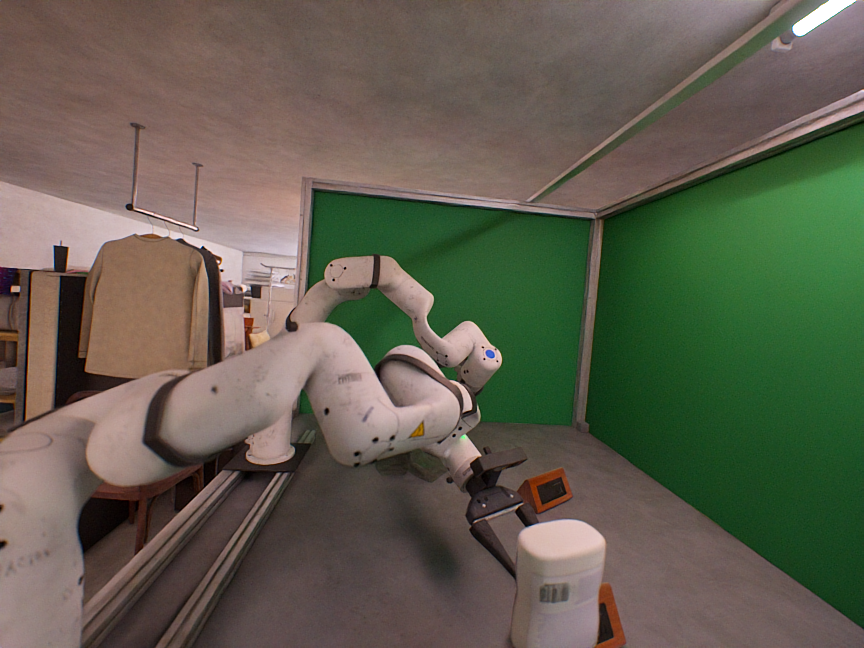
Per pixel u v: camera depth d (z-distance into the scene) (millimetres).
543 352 1603
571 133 1329
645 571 735
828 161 743
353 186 1460
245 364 373
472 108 1213
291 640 531
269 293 4696
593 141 1377
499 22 835
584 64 953
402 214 1517
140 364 1703
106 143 1812
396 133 1443
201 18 898
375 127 1406
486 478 707
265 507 795
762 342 849
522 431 1505
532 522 689
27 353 1610
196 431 344
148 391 356
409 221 1522
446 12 818
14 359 2953
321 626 557
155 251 1687
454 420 492
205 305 1723
